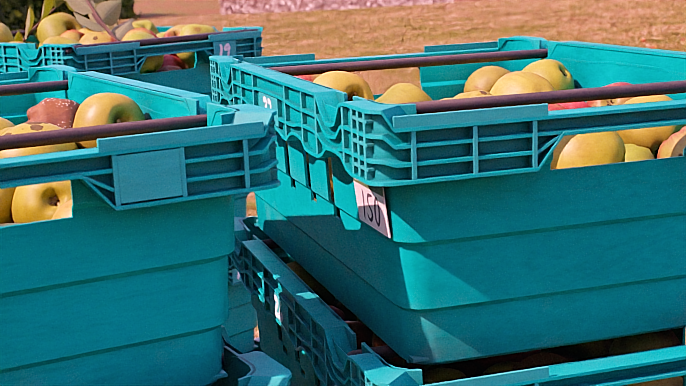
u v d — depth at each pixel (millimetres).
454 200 797
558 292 845
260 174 768
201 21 20551
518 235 823
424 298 813
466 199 800
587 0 17013
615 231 847
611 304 865
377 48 11675
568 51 1257
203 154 745
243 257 1208
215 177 744
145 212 750
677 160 845
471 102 869
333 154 868
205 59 1849
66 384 755
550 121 789
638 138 1013
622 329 873
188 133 730
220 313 799
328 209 973
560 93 890
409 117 749
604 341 1057
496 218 810
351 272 945
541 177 814
